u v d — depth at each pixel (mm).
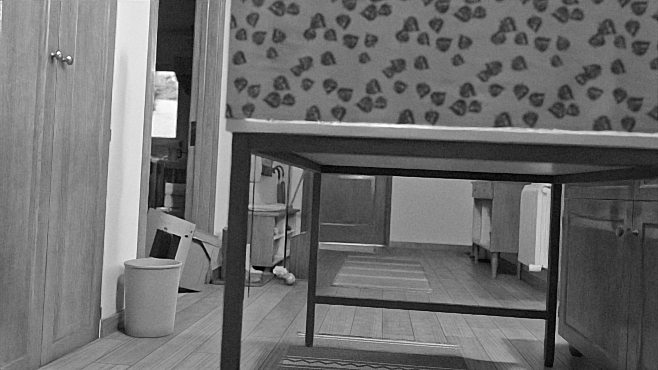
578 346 2195
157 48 7136
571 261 2325
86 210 2154
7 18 1659
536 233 3849
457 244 6732
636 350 1708
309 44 1029
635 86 980
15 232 1742
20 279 1777
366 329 2663
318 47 1022
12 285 1740
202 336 2400
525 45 985
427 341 2477
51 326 1957
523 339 2621
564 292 2392
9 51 1674
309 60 1028
